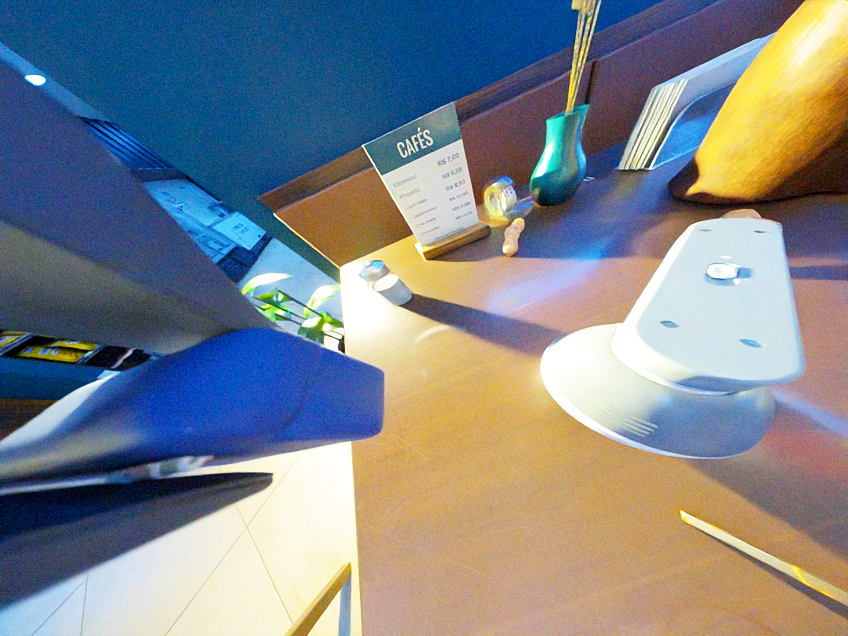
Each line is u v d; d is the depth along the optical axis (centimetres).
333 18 39.2
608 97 57.3
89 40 33.8
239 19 36.4
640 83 57.1
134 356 199.9
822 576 6.9
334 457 80.7
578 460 10.8
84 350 162.0
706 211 19.7
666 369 6.3
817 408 9.4
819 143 14.0
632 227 21.5
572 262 20.9
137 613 66.9
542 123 57.4
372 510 12.3
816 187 16.4
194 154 47.4
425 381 17.1
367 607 9.8
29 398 142.1
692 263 9.0
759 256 8.4
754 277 7.7
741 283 7.6
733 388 5.7
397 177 22.3
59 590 80.7
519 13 45.9
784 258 8.1
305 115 48.0
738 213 16.4
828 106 12.6
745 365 5.6
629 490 9.6
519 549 9.4
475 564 9.6
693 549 8.0
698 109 23.2
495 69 52.0
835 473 8.1
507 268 23.7
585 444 11.2
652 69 55.3
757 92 14.1
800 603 6.8
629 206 24.1
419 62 47.0
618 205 25.0
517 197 36.4
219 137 46.6
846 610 6.5
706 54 56.4
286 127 48.6
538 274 21.4
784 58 12.7
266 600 58.8
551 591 8.4
